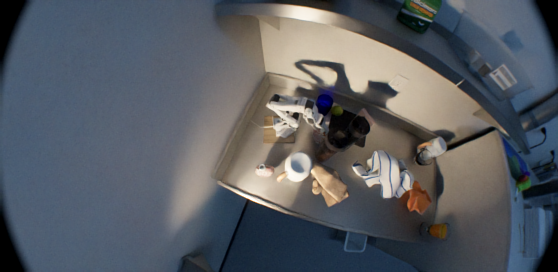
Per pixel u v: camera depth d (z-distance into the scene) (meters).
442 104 0.426
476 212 0.242
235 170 0.619
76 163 0.091
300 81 0.719
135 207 0.219
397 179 0.496
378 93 0.591
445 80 0.338
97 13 0.062
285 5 0.205
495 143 0.224
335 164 0.620
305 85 0.725
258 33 0.526
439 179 0.533
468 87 0.146
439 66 0.163
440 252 0.329
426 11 0.143
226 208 0.832
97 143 0.127
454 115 0.420
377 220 0.505
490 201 0.192
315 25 0.435
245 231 1.257
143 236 0.238
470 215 0.266
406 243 0.577
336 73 0.604
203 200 0.538
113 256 0.139
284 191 0.580
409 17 0.179
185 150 0.372
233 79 0.500
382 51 0.409
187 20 0.219
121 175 0.182
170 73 0.244
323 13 0.197
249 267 1.096
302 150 0.651
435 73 0.347
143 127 0.220
